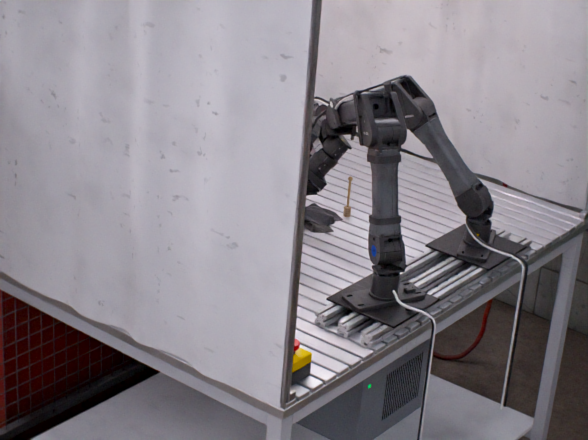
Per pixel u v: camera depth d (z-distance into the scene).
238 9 2.459
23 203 3.007
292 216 2.543
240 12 2.459
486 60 3.818
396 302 3.076
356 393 3.733
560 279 3.794
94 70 2.750
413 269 3.281
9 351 3.940
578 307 5.021
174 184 2.714
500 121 3.860
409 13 3.932
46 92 2.863
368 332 2.967
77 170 2.885
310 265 3.315
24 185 2.986
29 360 3.958
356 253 3.396
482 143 3.913
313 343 2.961
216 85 2.546
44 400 4.133
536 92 3.739
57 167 2.917
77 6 2.746
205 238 2.687
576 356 4.880
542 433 3.983
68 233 2.965
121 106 2.745
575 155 3.729
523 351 4.886
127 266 2.885
